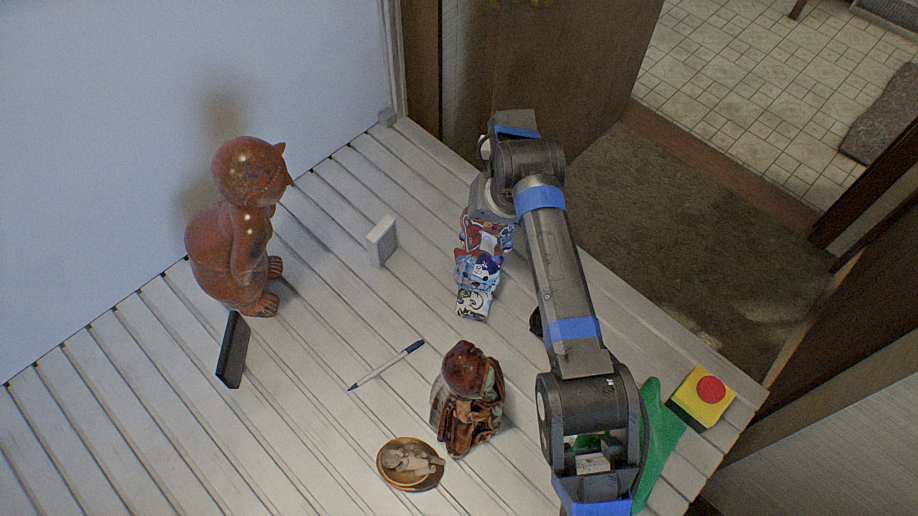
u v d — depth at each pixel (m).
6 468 0.853
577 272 0.579
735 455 1.272
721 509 1.416
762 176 2.089
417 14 1.201
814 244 1.931
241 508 0.830
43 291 0.868
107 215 0.869
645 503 0.839
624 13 1.614
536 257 0.592
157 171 0.887
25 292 0.846
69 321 0.942
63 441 0.875
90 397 0.911
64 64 0.689
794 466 1.083
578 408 0.515
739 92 2.312
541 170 0.636
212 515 0.825
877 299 1.190
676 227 1.968
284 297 1.007
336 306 0.999
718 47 2.452
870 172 1.664
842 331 1.252
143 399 0.923
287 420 0.909
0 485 0.841
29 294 0.853
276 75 0.942
